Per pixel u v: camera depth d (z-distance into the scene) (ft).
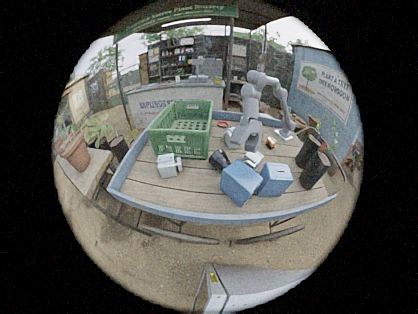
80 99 7.915
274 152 2.103
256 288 0.417
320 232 2.074
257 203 1.352
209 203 1.371
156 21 2.190
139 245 2.355
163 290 1.214
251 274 1.033
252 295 0.295
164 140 1.702
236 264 2.173
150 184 1.535
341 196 2.850
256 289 0.392
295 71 7.366
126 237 2.421
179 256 2.361
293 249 2.088
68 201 1.957
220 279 0.833
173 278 1.704
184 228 3.097
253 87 1.246
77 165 0.867
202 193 1.476
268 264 1.950
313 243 1.864
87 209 2.486
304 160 1.641
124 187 1.408
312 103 6.126
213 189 1.525
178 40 7.241
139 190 1.417
